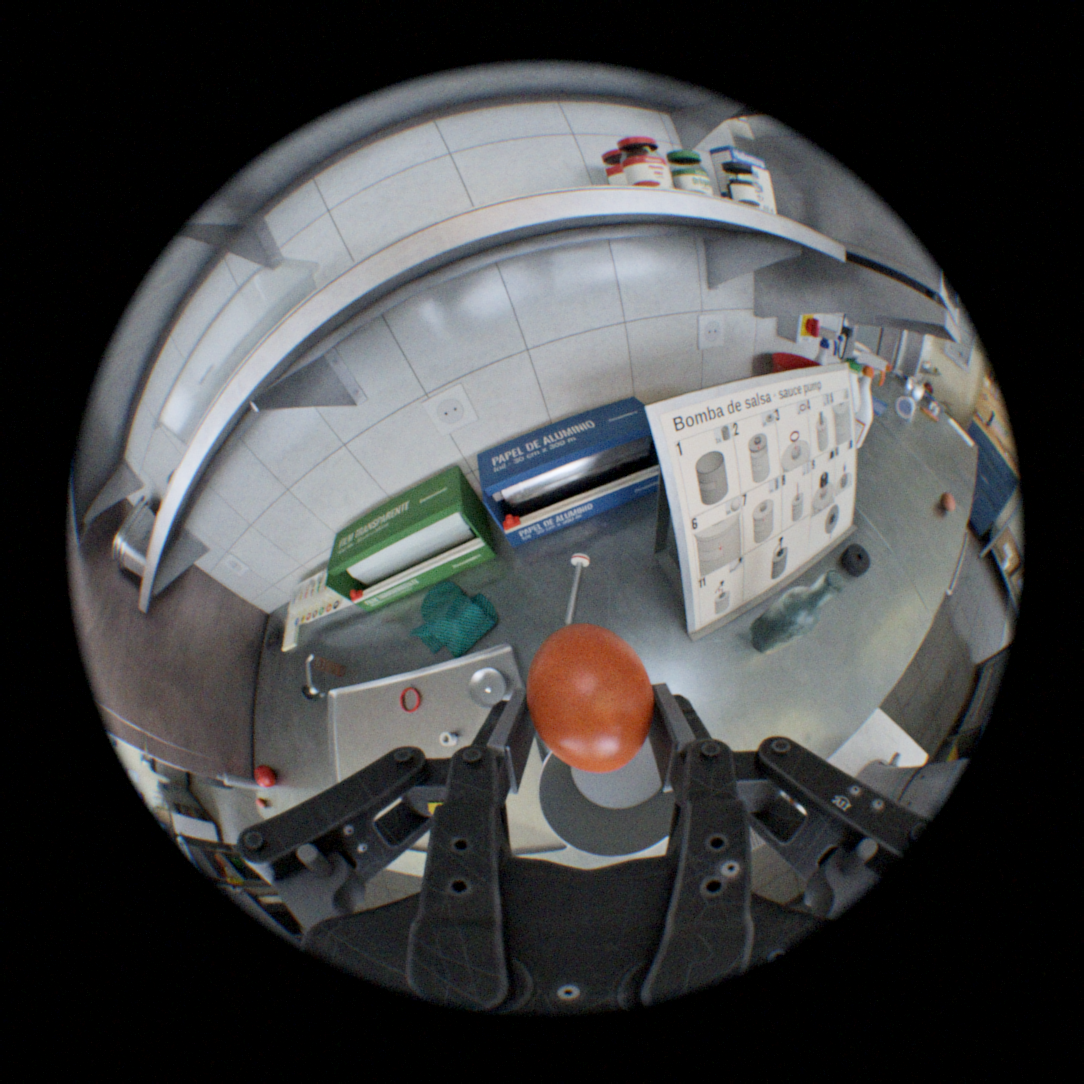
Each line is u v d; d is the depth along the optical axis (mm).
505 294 337
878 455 378
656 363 491
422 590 545
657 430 240
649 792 243
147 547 183
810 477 279
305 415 363
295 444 391
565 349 436
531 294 346
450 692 399
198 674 313
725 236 258
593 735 65
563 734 68
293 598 574
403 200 162
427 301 310
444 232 111
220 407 122
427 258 124
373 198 139
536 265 308
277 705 452
